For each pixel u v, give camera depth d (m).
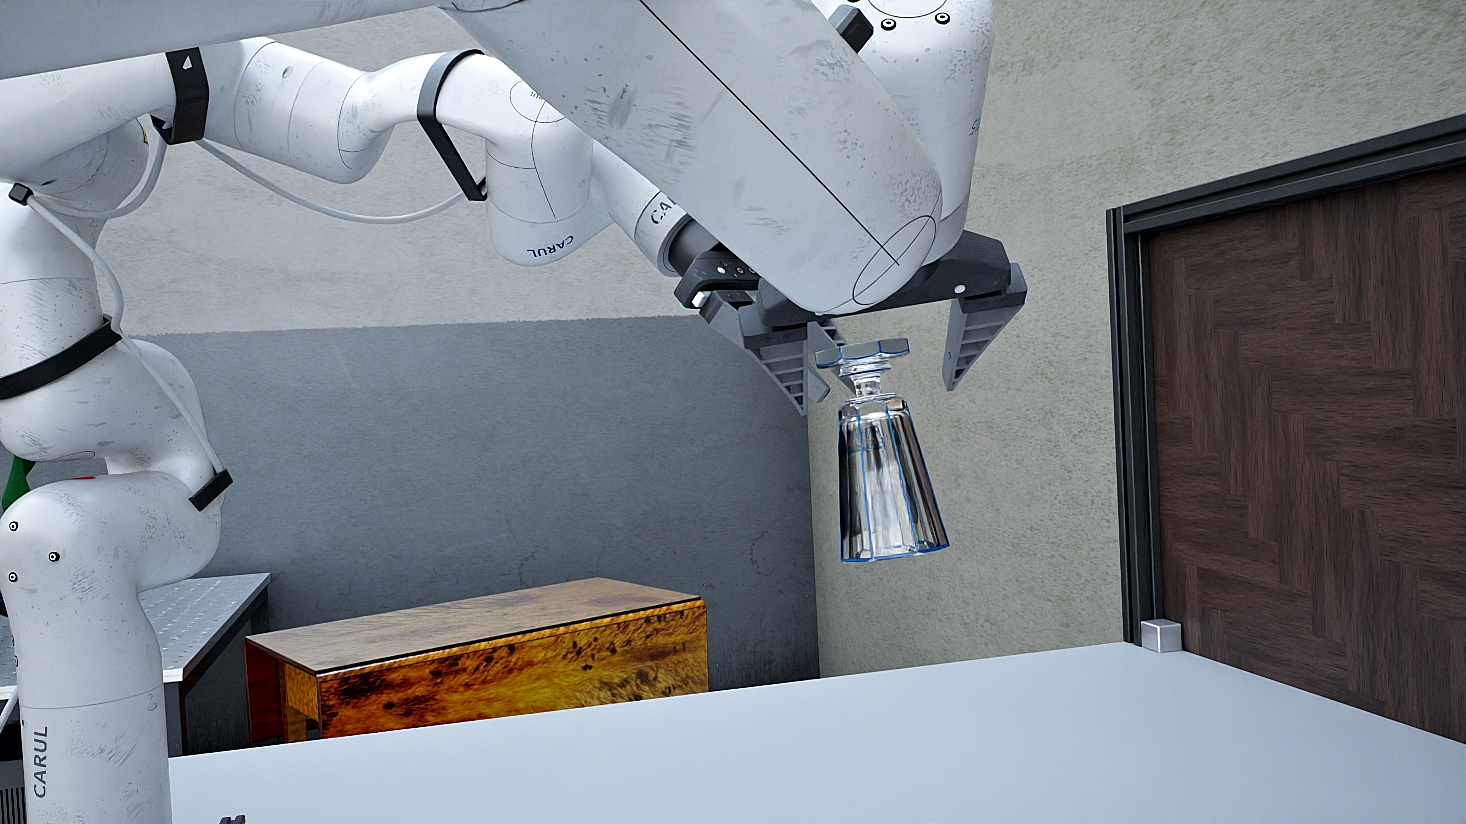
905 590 3.353
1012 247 2.631
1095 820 0.996
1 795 2.484
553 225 0.840
